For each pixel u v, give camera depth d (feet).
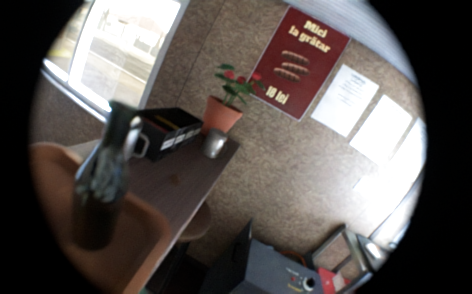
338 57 2.515
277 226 3.386
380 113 2.534
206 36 2.935
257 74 2.500
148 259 0.692
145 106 3.513
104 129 3.916
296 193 3.153
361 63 2.459
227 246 3.783
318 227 3.189
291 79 2.758
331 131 2.789
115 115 1.157
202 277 3.968
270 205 3.325
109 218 0.819
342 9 2.010
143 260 0.685
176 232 0.967
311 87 2.711
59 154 0.922
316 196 3.075
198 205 1.259
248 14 2.699
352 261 3.164
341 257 3.204
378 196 2.785
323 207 3.085
